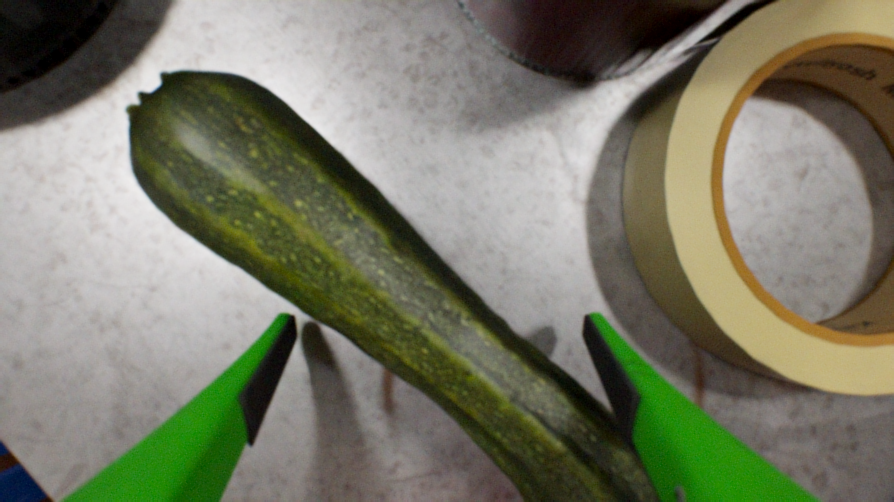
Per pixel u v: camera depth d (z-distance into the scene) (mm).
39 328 136
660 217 128
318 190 107
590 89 151
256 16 144
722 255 125
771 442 150
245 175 103
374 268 107
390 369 115
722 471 76
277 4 144
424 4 148
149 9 142
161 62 141
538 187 148
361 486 140
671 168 125
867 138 157
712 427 86
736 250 125
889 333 128
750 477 75
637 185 139
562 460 107
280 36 144
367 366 142
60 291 136
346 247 106
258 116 106
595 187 150
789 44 129
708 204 126
